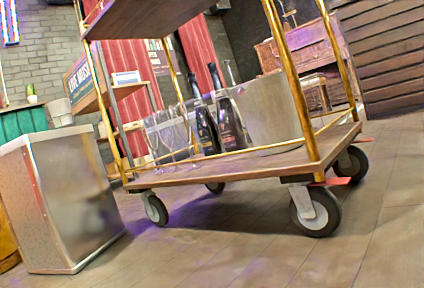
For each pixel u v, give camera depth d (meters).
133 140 3.162
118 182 2.779
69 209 0.802
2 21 2.348
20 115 2.344
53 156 0.799
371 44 1.702
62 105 1.930
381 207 0.601
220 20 5.170
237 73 5.233
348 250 0.489
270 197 0.971
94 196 0.932
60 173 0.809
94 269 0.750
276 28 0.496
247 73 5.156
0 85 2.308
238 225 0.810
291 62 0.500
